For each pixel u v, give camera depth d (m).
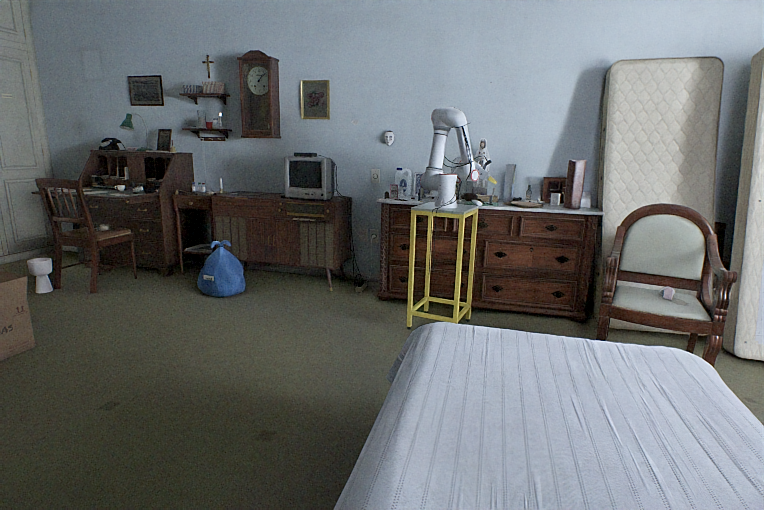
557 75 3.366
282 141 4.020
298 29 3.764
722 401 1.208
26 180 4.449
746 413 1.173
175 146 4.298
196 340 2.785
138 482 1.621
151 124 4.309
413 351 1.484
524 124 3.498
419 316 2.975
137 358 2.538
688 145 3.021
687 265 2.617
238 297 3.573
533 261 3.220
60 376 2.326
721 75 2.968
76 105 4.470
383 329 3.022
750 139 2.708
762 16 2.990
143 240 4.047
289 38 3.799
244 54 3.783
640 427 1.093
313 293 3.713
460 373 1.325
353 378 2.379
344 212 3.800
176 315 3.175
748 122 2.755
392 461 0.934
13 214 4.365
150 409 2.061
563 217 3.105
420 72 3.601
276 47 3.844
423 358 1.398
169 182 3.998
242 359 2.557
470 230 3.274
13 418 1.971
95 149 4.531
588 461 0.964
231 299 3.524
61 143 4.617
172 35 4.053
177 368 2.438
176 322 3.053
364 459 0.977
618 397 1.224
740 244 2.707
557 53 3.334
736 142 3.183
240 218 3.805
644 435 1.062
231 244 3.878
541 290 3.251
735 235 2.781
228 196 3.776
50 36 4.367
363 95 3.753
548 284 3.230
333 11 3.662
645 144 3.077
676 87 3.022
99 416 2.000
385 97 3.712
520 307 3.315
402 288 3.512
